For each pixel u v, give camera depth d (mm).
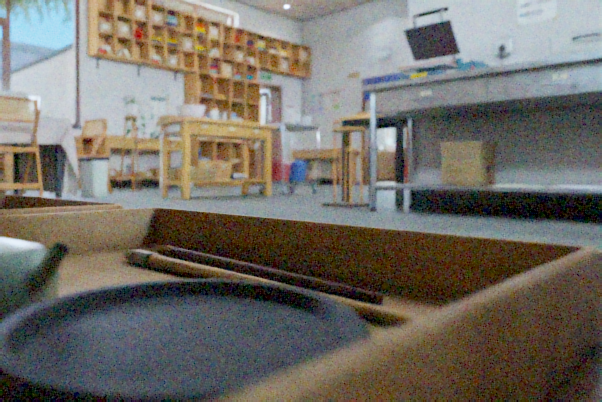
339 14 10593
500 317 124
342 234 297
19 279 187
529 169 2982
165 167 4817
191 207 3484
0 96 4047
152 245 439
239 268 317
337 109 10637
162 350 134
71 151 4654
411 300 253
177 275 314
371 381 83
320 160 10972
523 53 3004
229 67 9451
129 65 8250
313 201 4260
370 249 283
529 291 140
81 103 7674
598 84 2268
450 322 107
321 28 10942
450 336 104
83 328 152
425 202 3460
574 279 174
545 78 2424
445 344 103
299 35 11290
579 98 2504
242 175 5319
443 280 252
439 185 3001
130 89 8266
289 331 150
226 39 9644
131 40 7992
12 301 184
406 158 9464
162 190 4810
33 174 5410
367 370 83
